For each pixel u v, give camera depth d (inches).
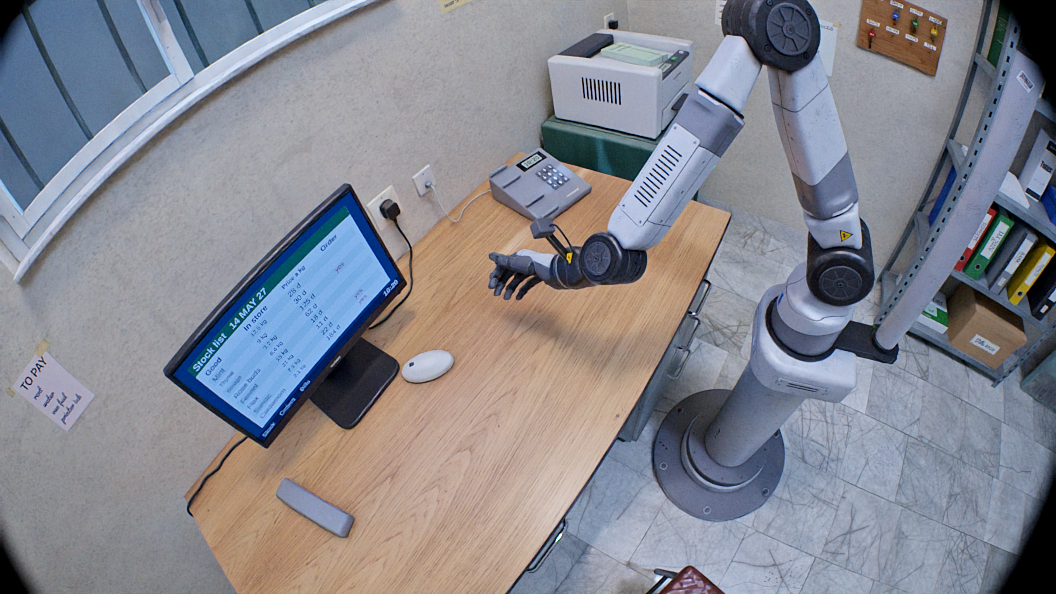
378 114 32.77
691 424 49.92
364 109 31.43
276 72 23.88
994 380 39.71
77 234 15.87
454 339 33.89
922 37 29.23
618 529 46.70
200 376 20.15
